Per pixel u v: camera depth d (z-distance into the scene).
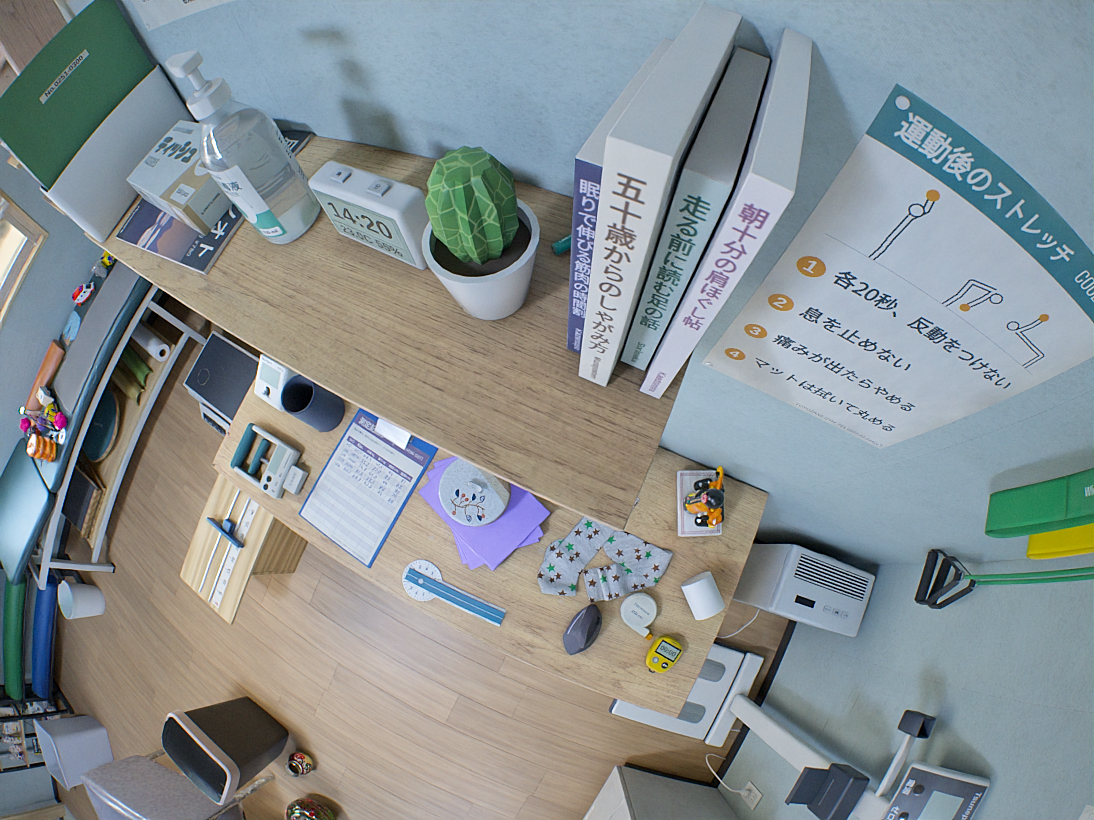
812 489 0.787
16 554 0.767
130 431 1.472
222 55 0.301
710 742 1.259
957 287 0.244
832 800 0.554
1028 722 0.332
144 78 0.310
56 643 1.172
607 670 0.806
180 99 0.388
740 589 1.276
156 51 0.292
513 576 0.867
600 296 0.208
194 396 1.635
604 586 0.850
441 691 1.382
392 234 0.306
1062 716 0.260
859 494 0.698
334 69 0.306
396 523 0.894
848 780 0.558
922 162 0.185
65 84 0.189
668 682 0.797
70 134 0.242
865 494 0.685
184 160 0.341
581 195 0.171
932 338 0.304
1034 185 0.139
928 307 0.279
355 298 0.340
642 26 0.200
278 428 0.953
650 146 0.119
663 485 0.930
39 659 0.905
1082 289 0.157
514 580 0.864
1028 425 0.301
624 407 0.314
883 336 0.339
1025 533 0.316
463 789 1.245
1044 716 0.303
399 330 0.331
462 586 0.857
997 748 0.365
